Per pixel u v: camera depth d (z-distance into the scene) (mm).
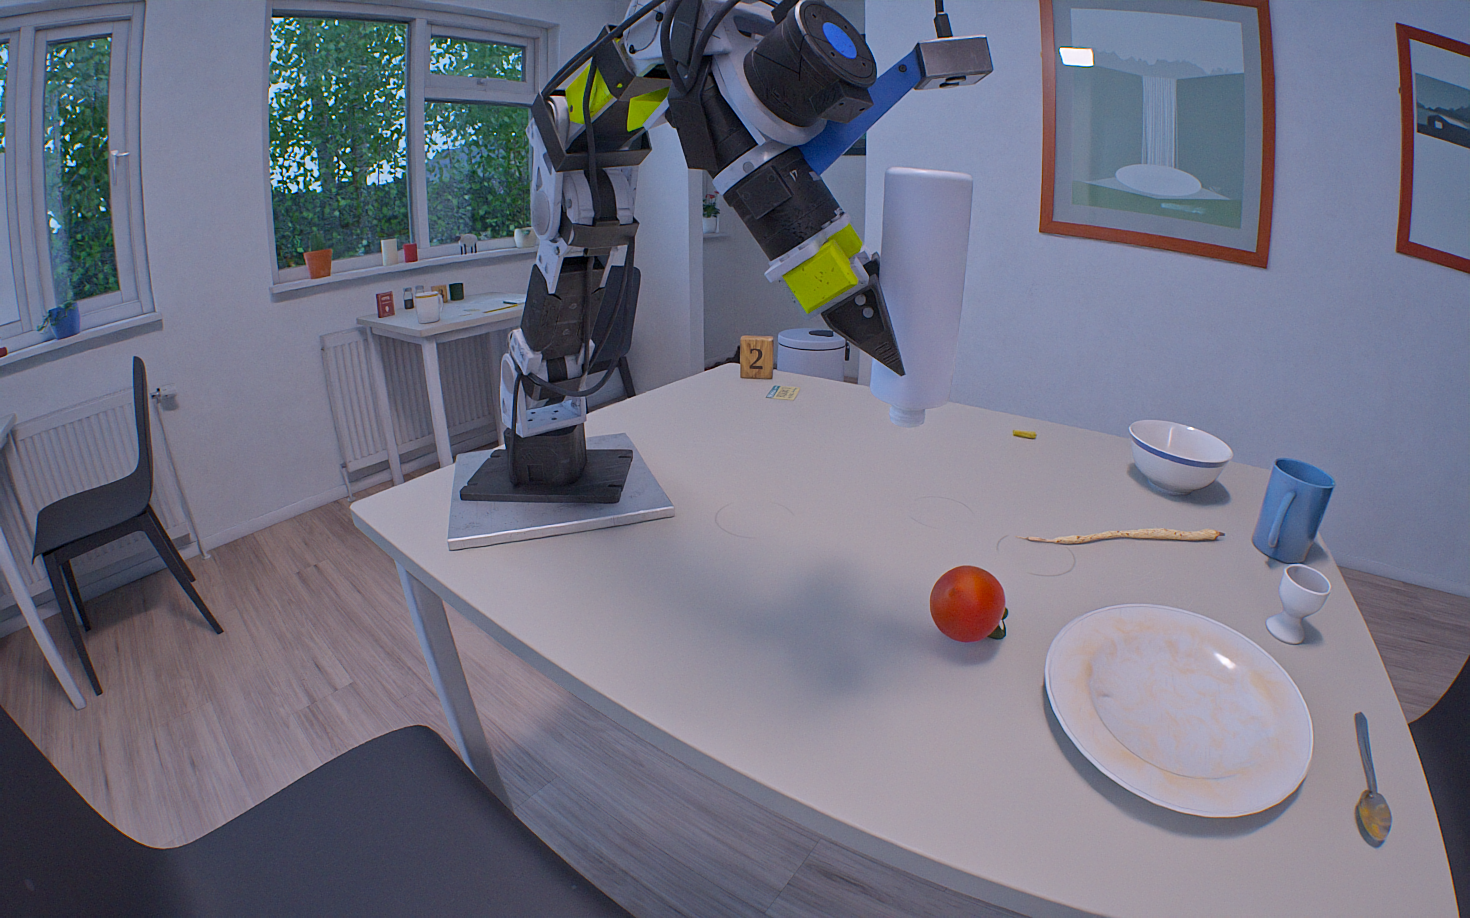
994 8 1803
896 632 434
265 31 1563
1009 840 251
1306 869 167
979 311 2241
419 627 671
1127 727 304
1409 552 1272
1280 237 1436
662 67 331
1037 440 808
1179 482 590
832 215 326
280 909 386
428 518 602
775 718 356
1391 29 877
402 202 5135
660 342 3303
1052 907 211
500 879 477
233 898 375
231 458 1813
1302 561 442
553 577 508
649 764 1123
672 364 3295
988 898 234
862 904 798
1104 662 363
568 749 1151
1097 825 246
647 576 514
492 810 564
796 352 2516
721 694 378
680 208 2967
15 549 1042
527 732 1188
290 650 1338
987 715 343
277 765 970
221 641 1313
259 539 1871
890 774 307
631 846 928
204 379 1678
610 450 730
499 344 2690
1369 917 117
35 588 1102
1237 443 1716
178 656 1211
